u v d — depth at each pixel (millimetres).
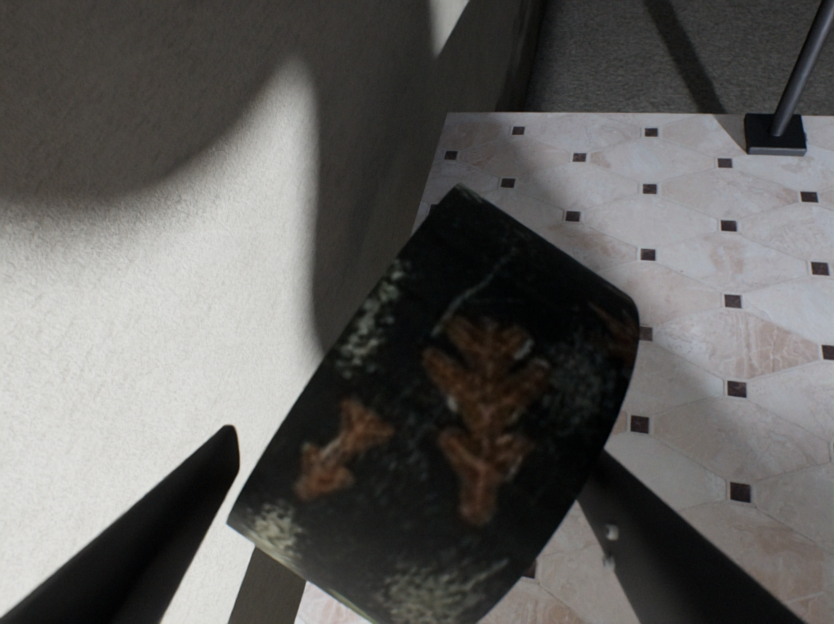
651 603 77
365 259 692
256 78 435
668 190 604
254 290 468
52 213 282
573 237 598
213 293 416
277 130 472
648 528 84
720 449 454
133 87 321
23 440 280
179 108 359
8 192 258
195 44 365
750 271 532
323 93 540
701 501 437
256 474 100
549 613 419
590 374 102
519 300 105
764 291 518
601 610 413
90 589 69
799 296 508
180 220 373
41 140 271
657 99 1727
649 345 516
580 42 1955
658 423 477
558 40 1987
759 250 542
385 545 98
